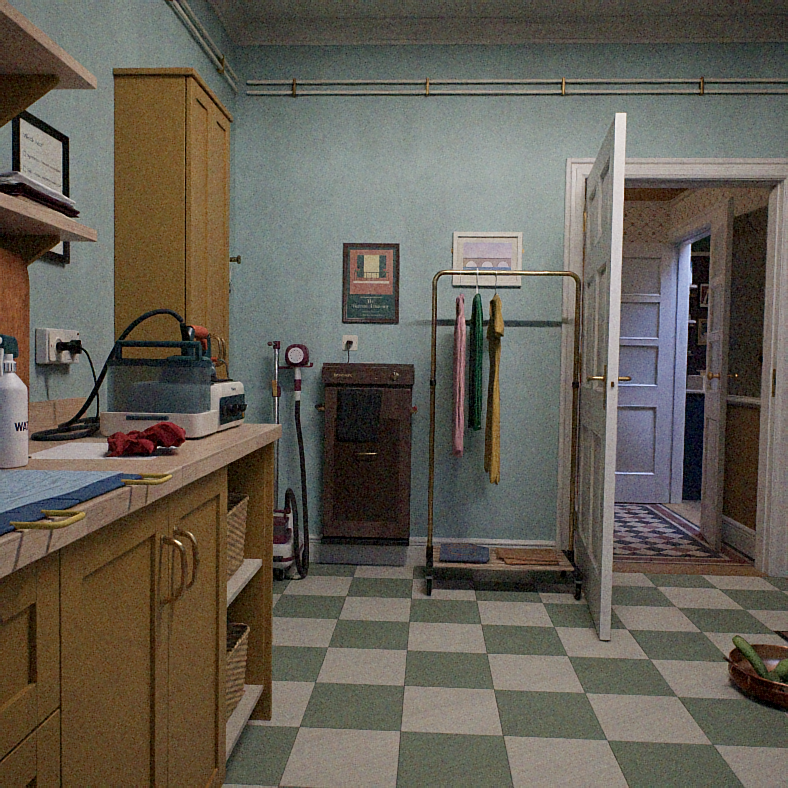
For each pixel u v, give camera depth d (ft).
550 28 12.143
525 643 9.278
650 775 6.332
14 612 2.673
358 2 11.625
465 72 12.380
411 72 12.428
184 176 7.825
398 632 9.583
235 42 12.418
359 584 11.618
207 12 10.981
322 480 12.829
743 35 12.037
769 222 12.616
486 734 6.987
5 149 5.873
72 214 5.191
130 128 7.831
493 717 7.324
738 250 14.637
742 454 14.281
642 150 12.284
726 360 13.776
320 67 12.506
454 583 11.752
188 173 7.826
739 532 14.233
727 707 7.624
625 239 18.895
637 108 12.257
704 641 9.444
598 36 12.161
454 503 12.723
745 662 8.538
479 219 12.479
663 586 11.780
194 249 7.972
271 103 12.578
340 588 11.396
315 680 8.104
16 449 4.048
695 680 8.265
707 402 15.120
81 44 7.099
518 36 12.229
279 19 12.208
